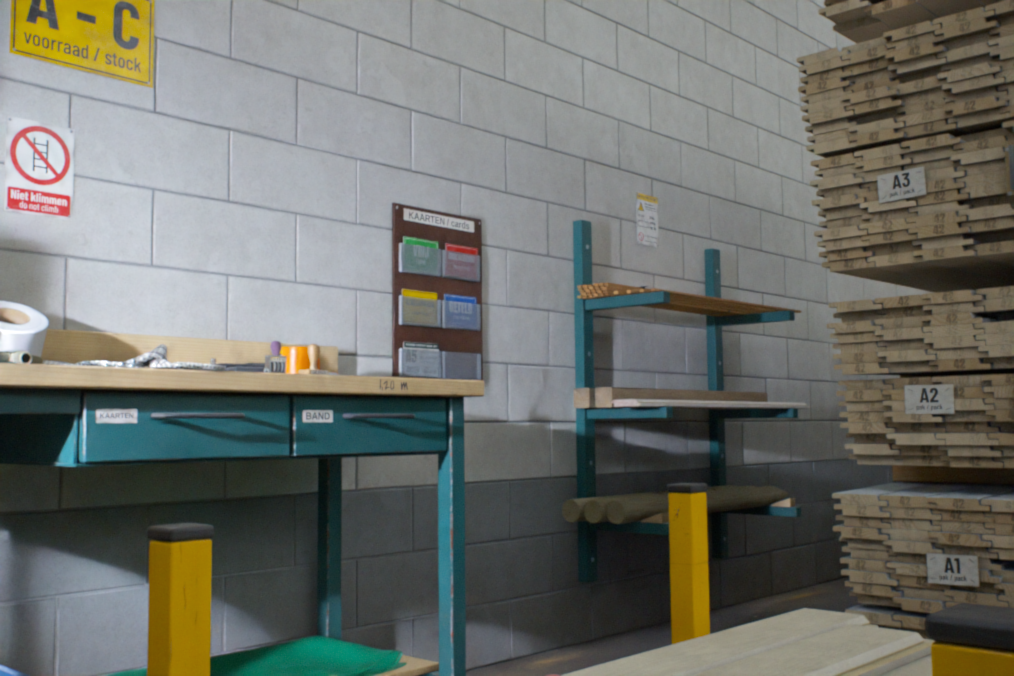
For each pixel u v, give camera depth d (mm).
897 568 2196
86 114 2560
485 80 3617
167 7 2740
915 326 2211
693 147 4564
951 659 455
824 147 2355
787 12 5293
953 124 2171
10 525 2365
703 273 4556
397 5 3339
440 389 2508
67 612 2446
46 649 2405
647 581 4110
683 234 4464
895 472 2524
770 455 4874
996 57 2124
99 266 2558
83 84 2559
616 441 4024
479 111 3585
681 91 4524
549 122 3856
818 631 1420
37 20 2483
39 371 1815
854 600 4652
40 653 2395
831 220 2343
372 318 3178
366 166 3200
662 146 4388
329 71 3120
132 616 2561
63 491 2458
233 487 2789
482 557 3453
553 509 3729
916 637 1383
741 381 4728
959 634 452
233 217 2844
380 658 2533
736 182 4813
